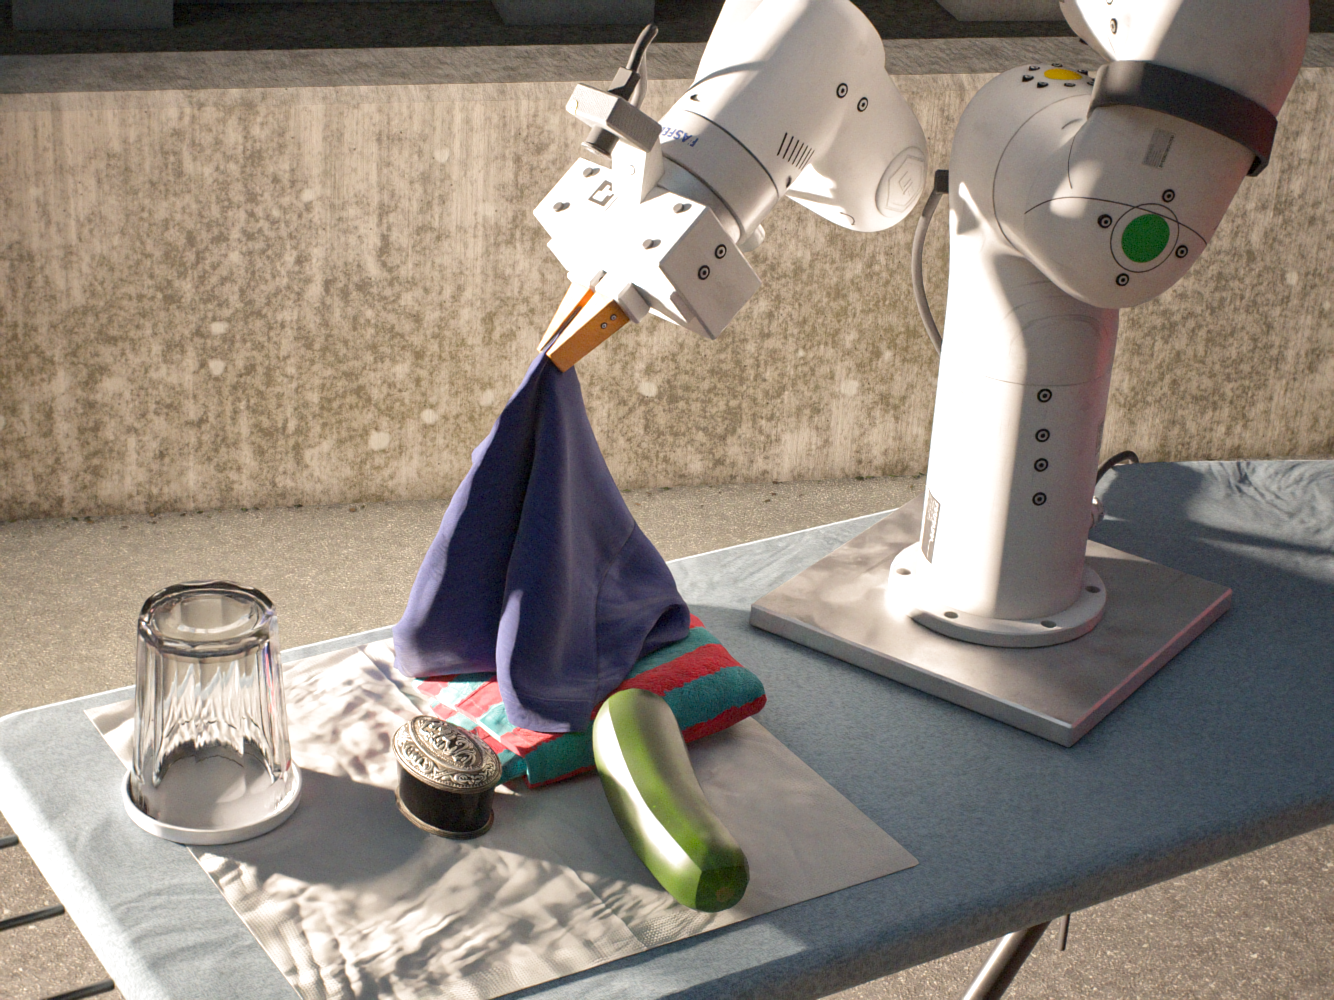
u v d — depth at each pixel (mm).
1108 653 1471
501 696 1343
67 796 1307
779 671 1461
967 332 1423
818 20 1366
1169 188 1296
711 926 1239
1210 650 1512
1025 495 1444
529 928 1229
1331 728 1440
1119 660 1465
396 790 1325
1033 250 1333
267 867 1259
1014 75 1397
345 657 1445
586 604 1399
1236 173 1311
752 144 1352
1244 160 1309
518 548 1355
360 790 1326
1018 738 1411
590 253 1374
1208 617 1529
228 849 1272
